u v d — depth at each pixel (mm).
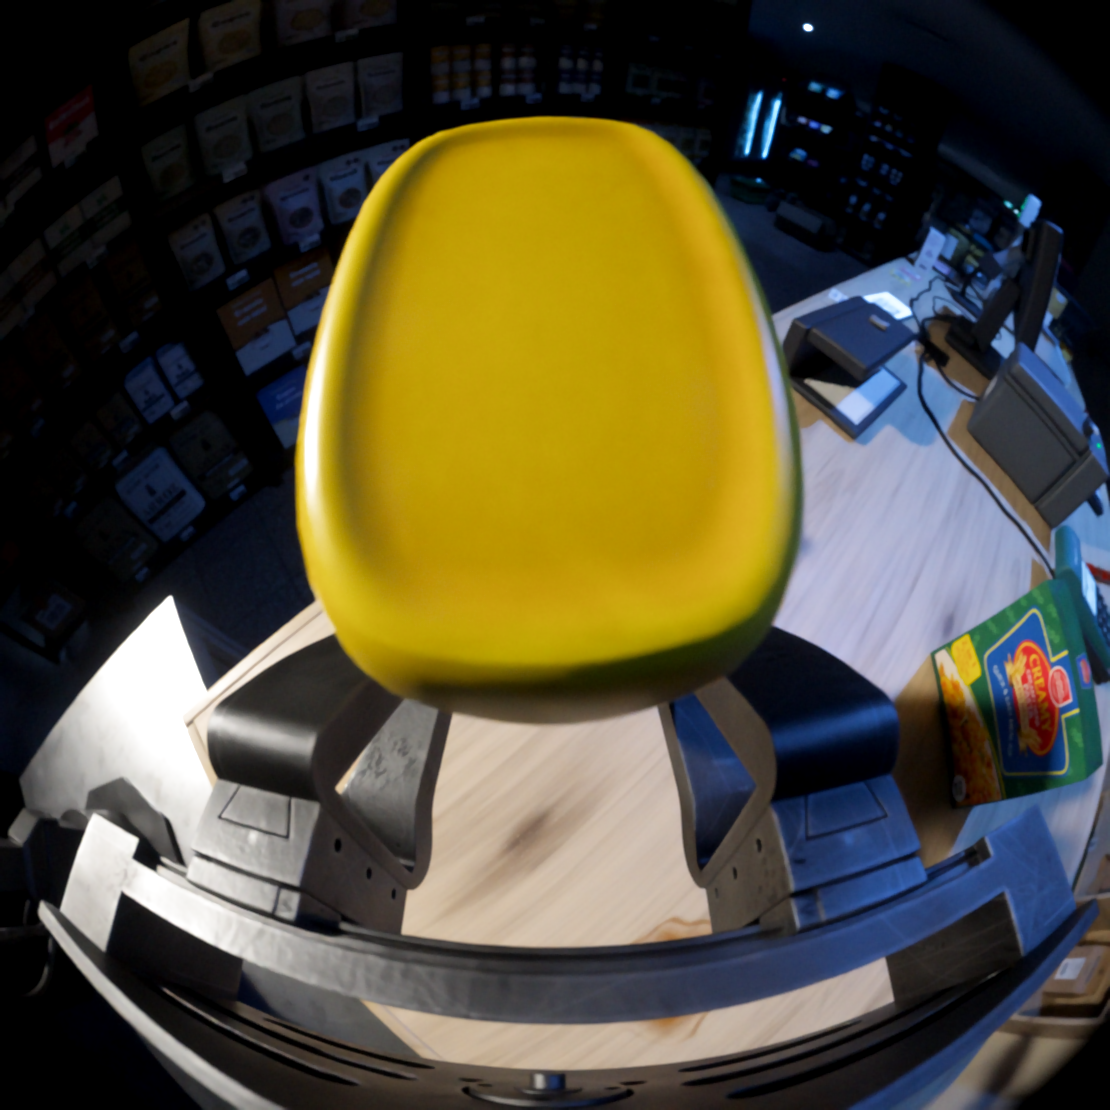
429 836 82
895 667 281
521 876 213
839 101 2037
